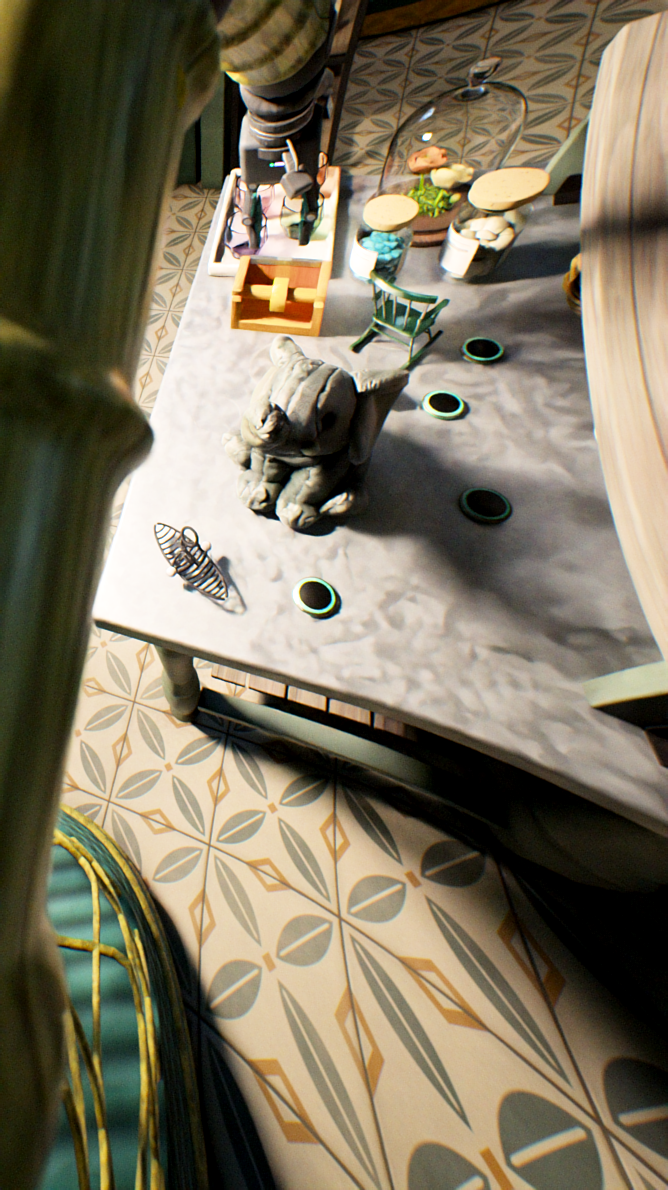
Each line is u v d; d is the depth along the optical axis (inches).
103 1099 27.70
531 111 84.81
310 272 35.71
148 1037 34.23
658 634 20.04
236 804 47.78
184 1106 37.25
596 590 25.72
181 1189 35.84
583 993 42.06
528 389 31.06
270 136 25.42
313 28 19.78
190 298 40.13
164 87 6.25
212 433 33.78
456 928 43.07
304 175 24.87
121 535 31.52
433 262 37.10
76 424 4.91
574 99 83.91
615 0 91.94
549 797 37.24
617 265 26.80
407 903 43.65
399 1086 41.13
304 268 35.63
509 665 24.70
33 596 4.64
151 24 6.11
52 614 4.78
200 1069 42.18
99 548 5.42
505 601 25.91
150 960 38.99
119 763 51.21
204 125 84.58
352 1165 40.54
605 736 23.43
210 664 53.98
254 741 49.87
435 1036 41.60
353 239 39.74
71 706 5.09
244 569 29.07
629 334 24.91
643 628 24.95
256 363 35.84
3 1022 4.23
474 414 30.89
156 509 31.91
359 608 26.91
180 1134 36.56
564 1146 40.45
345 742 43.57
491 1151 40.42
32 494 4.72
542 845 38.33
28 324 4.87
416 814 45.58
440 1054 41.39
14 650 4.50
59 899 40.05
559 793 45.52
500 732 23.67
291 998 42.59
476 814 40.75
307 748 48.79
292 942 43.53
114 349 5.49
